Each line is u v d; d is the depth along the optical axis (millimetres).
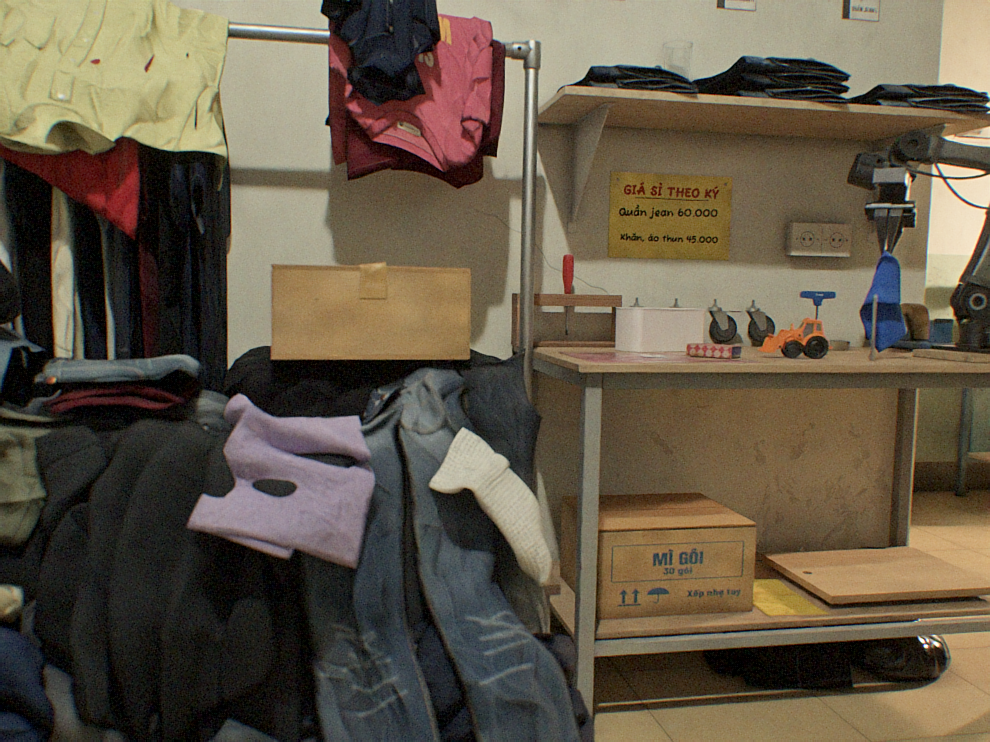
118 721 1243
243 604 1229
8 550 1303
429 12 1762
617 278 2332
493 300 2274
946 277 4064
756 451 2457
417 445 1434
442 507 1411
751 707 1941
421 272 1534
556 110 2090
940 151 1968
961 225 4053
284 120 2134
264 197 2142
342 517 1251
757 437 2454
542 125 2255
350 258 2195
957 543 3274
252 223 2143
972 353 1970
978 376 1909
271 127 2130
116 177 1546
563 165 2275
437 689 1297
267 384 1515
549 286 2299
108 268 1650
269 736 1309
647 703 1951
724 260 2385
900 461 2483
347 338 1516
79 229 1682
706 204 2358
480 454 1433
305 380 1526
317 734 1341
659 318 2092
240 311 2157
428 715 1280
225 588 1252
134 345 1697
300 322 1495
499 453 1520
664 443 2403
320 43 1857
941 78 3962
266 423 1249
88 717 1196
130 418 1387
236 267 2145
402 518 1366
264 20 2103
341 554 1251
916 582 2081
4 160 1564
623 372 1729
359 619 1271
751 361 1842
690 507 2081
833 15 2377
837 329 2469
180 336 1764
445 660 1305
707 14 2310
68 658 1262
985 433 4184
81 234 1629
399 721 1292
